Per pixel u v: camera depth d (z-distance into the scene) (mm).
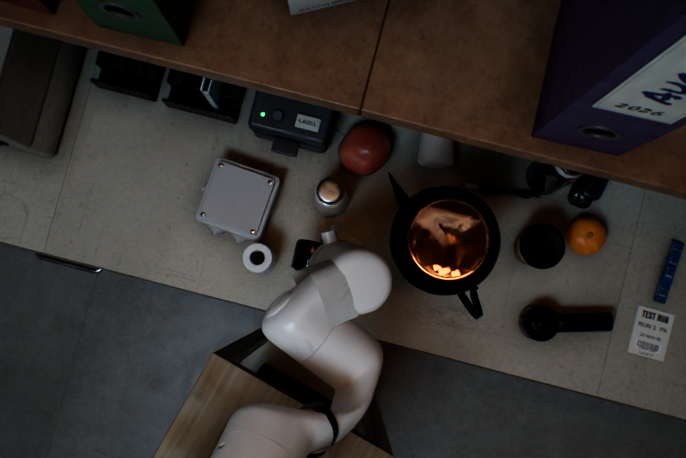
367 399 779
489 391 2046
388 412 2044
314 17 634
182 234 1174
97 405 2047
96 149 1183
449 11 633
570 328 1126
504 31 632
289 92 631
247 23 633
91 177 1180
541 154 626
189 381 2051
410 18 633
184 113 1186
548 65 621
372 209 1175
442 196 903
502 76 630
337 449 1196
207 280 1169
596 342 1161
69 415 2046
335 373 810
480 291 1167
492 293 1166
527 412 2042
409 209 906
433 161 1129
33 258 2074
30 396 2050
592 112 521
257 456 661
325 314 801
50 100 1106
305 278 834
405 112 628
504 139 626
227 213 1120
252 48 632
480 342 1162
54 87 1108
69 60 1135
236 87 1150
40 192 1179
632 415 2041
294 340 796
